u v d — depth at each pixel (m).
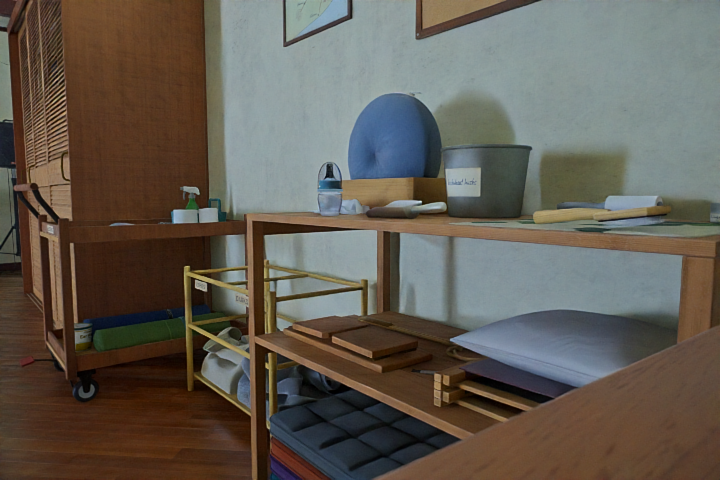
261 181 2.599
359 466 1.249
